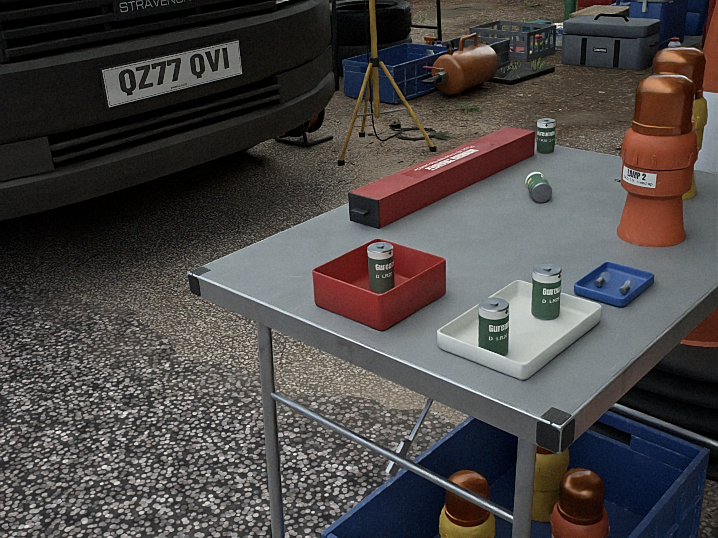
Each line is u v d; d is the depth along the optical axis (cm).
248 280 115.6
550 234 124.3
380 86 482.5
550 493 165.5
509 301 105.2
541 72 525.7
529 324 99.6
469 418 164.9
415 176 136.8
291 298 109.9
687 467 148.3
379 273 107.6
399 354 95.6
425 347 96.7
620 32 521.6
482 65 487.6
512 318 101.2
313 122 419.1
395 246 111.9
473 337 97.6
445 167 140.3
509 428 86.4
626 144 116.0
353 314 102.7
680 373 171.3
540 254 118.1
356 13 530.1
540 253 118.4
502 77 517.8
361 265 112.6
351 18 531.0
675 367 171.6
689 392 172.5
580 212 131.5
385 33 537.3
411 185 133.2
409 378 94.4
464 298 107.2
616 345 94.8
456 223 130.2
